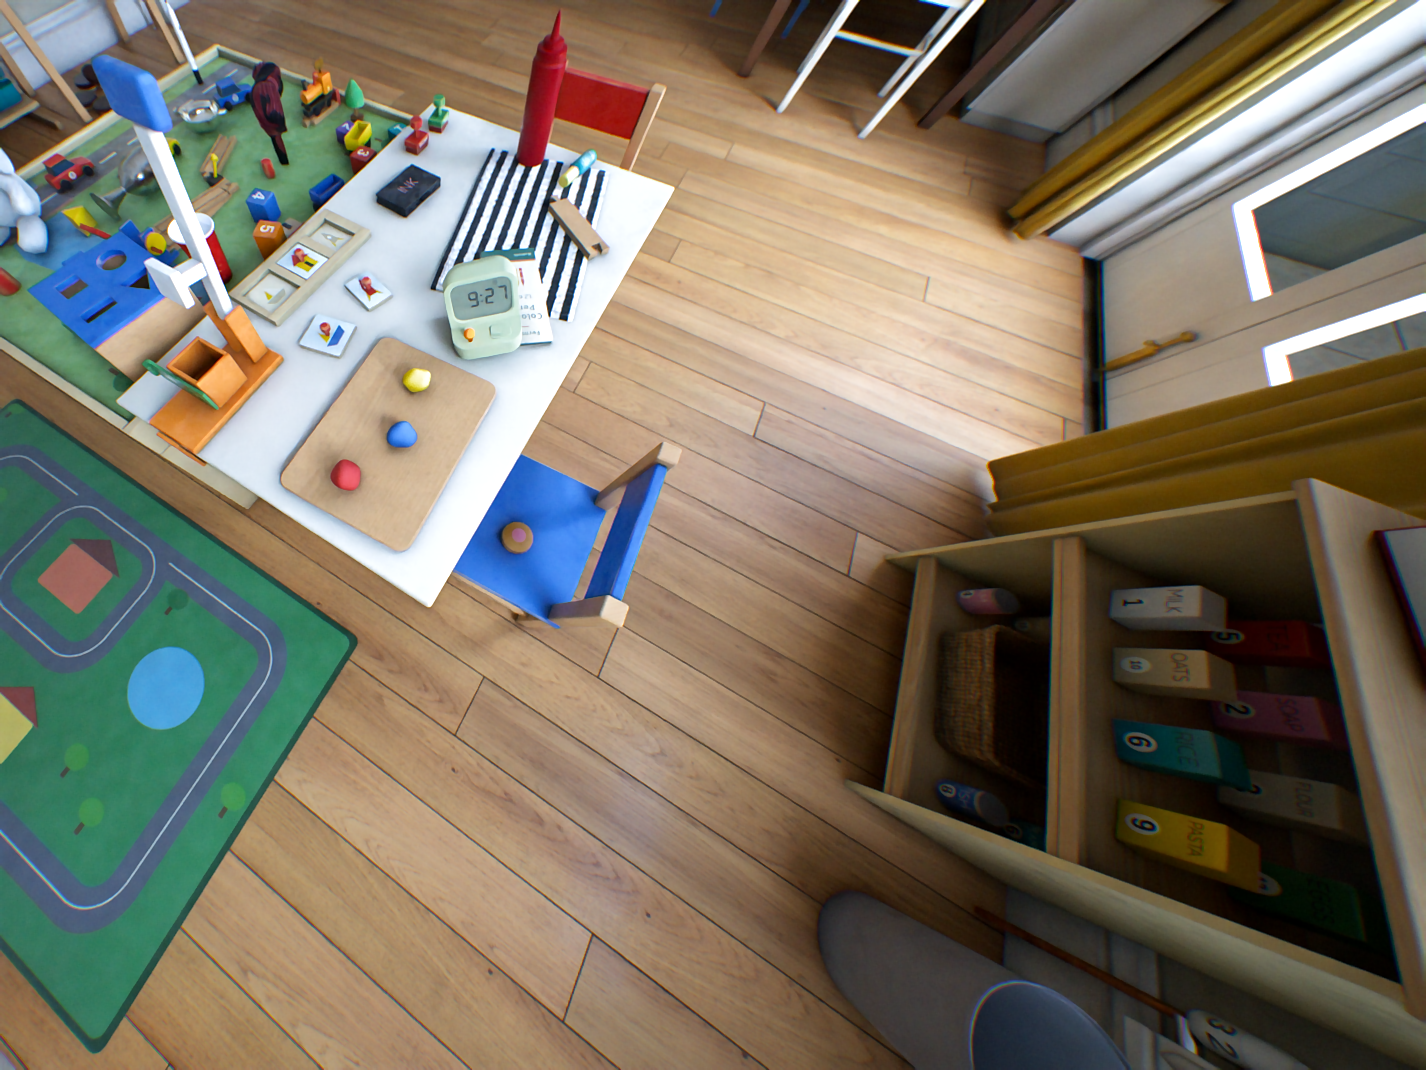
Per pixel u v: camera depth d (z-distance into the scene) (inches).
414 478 20.96
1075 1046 22.62
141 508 43.00
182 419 22.33
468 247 27.84
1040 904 29.56
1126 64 57.79
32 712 35.78
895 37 80.36
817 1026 28.49
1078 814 22.76
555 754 34.69
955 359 50.42
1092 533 28.27
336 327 25.02
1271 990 19.81
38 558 40.99
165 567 40.61
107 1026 28.42
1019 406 47.84
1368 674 17.44
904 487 43.93
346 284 26.38
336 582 40.24
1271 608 26.10
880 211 60.94
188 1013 28.81
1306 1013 19.78
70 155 38.39
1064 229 57.29
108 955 29.80
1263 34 40.71
